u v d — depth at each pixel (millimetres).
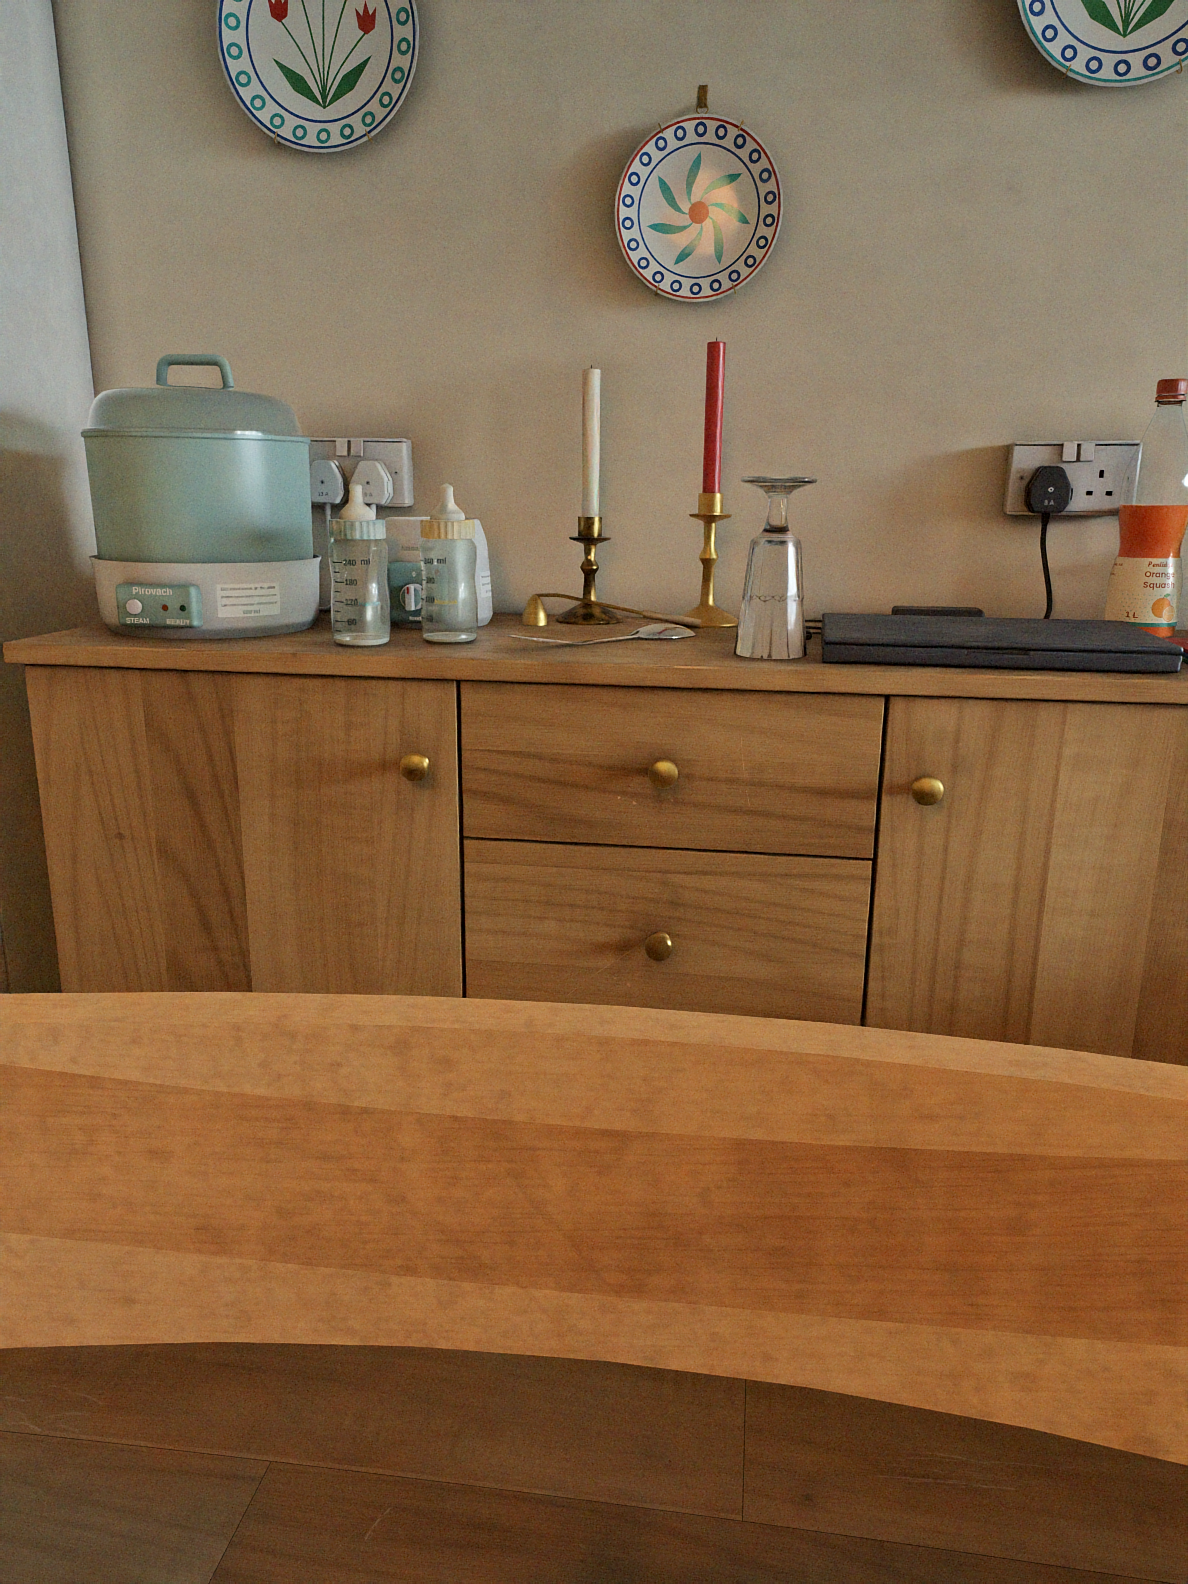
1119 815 1137
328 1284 252
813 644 1309
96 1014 240
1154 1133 214
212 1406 1284
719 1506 1167
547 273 1475
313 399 1555
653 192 1422
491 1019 239
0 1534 1135
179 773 1266
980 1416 238
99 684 1253
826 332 1447
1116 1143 217
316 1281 252
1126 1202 219
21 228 1429
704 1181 237
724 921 1221
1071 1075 219
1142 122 1348
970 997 1205
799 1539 1133
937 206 1396
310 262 1512
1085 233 1382
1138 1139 216
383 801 1241
